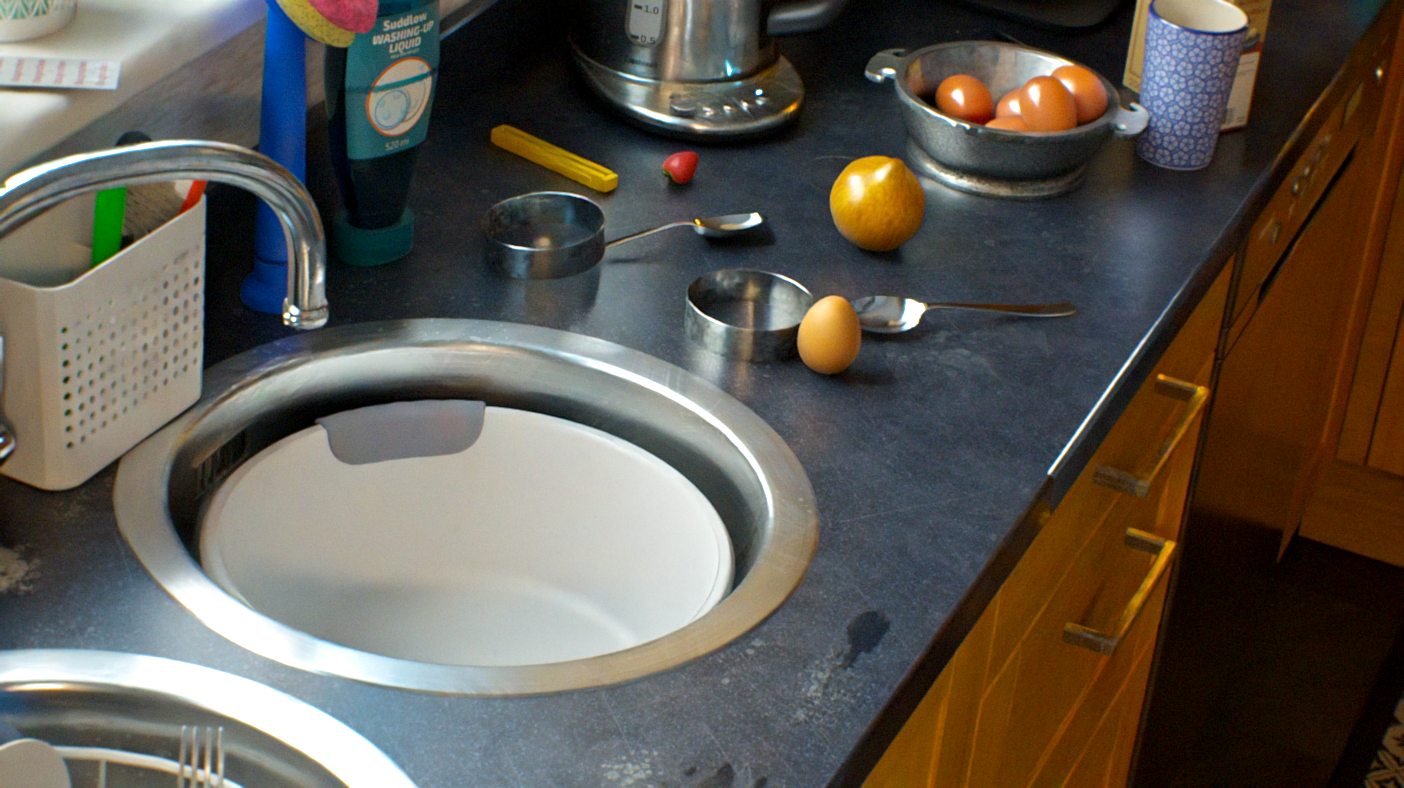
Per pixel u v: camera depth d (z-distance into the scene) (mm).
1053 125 2350
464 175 2327
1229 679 3440
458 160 2349
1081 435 2070
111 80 1880
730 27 2438
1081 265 2291
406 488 2097
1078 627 2311
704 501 2012
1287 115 2574
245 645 1765
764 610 1843
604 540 2089
